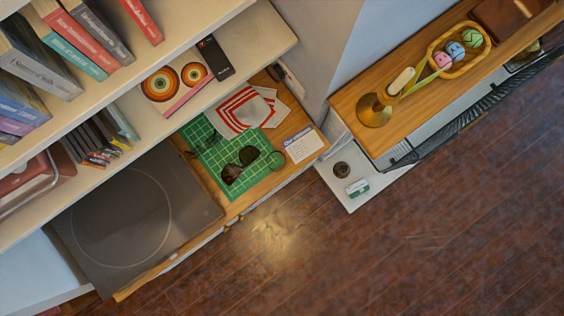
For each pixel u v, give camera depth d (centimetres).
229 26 104.2
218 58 101.2
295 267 224.7
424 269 225.0
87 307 221.9
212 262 224.7
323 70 103.5
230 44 103.7
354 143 227.7
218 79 100.8
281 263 224.9
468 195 229.2
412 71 85.9
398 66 120.9
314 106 136.1
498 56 121.4
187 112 101.9
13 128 63.0
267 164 148.9
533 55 220.8
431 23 122.4
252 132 150.8
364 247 226.0
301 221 227.2
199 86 101.5
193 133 150.6
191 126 150.9
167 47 68.4
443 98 120.0
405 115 119.4
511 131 233.0
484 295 223.7
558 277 224.9
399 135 118.8
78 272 135.6
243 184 148.9
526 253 226.1
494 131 232.9
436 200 228.8
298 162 149.9
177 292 223.0
